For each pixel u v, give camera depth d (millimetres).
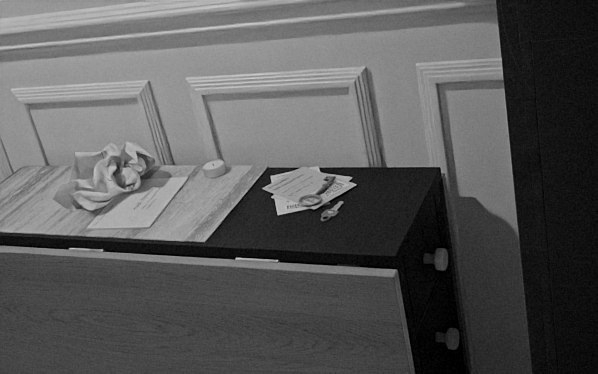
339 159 1361
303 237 1152
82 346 1404
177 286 1233
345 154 1351
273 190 1293
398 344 1101
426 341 1197
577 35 780
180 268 1212
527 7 788
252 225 1217
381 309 1085
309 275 1111
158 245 1236
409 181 1226
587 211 858
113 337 1356
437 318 1247
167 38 1397
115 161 1419
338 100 1309
